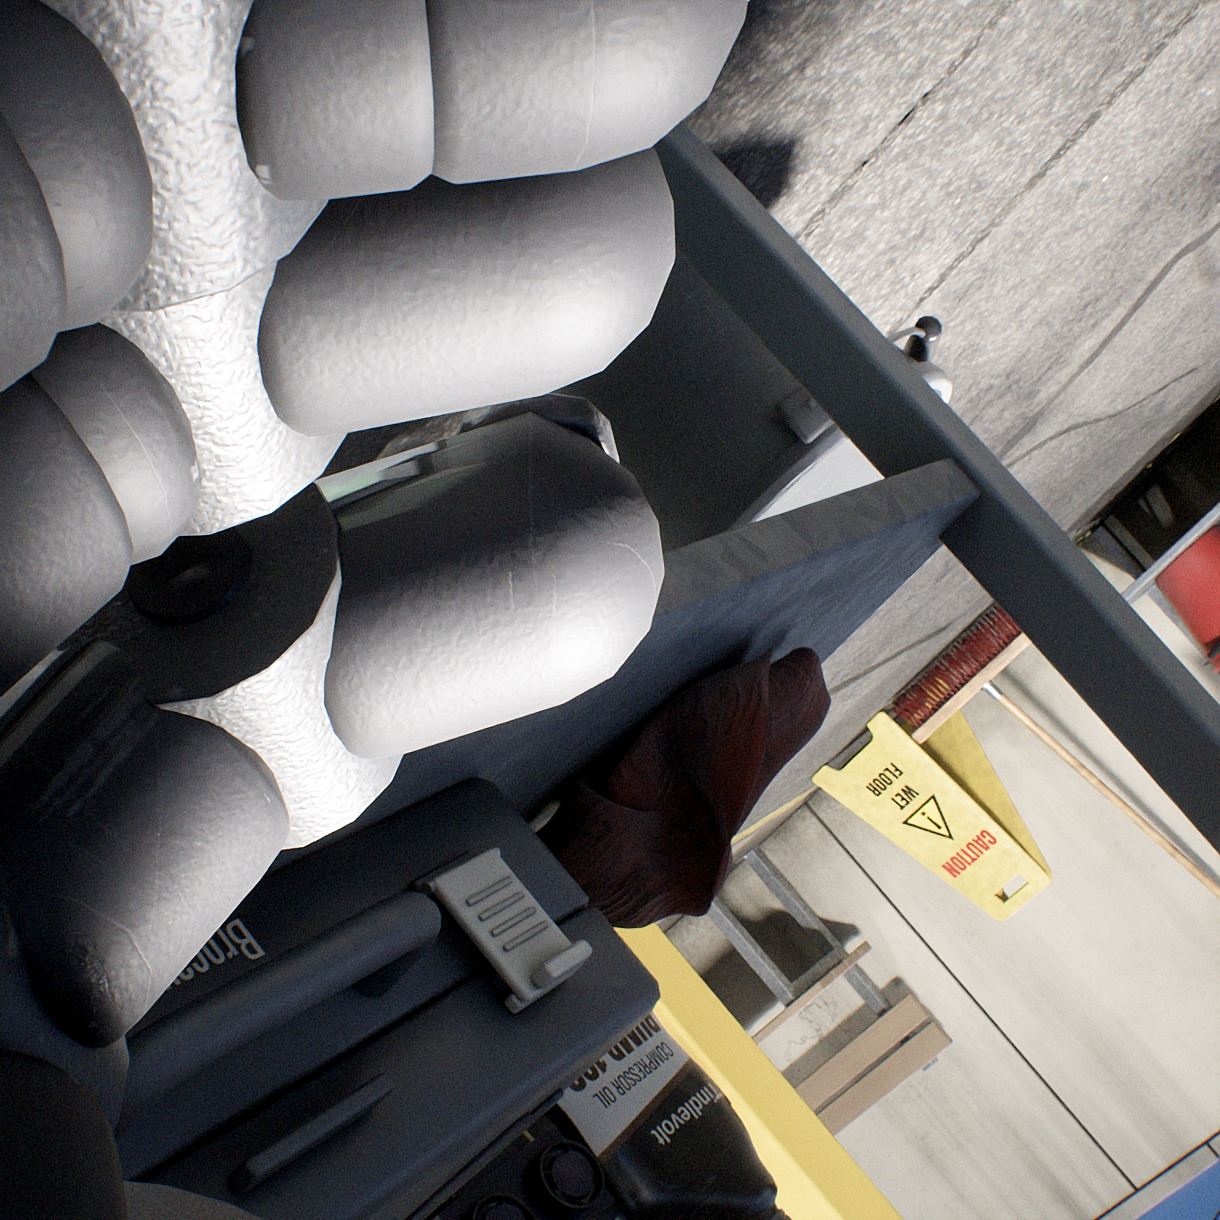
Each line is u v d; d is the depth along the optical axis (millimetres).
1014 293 2211
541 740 719
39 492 82
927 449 997
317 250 87
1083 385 3107
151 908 96
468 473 102
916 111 1456
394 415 93
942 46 1387
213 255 74
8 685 87
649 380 1219
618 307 91
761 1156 1538
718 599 737
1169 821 5267
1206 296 3270
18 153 63
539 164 75
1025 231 2009
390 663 101
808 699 923
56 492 82
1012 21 1439
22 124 63
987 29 1414
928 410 1000
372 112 70
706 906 803
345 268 87
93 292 69
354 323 88
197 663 98
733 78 1181
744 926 5955
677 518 1220
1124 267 2546
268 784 101
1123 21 1635
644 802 815
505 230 87
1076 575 976
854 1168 1569
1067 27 1542
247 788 99
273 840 102
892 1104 5820
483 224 87
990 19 1410
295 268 87
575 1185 849
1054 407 3080
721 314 1216
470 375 91
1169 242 2628
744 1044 1590
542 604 101
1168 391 3958
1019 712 4970
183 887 97
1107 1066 5472
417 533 100
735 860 5736
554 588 101
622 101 72
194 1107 515
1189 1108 5375
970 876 5229
